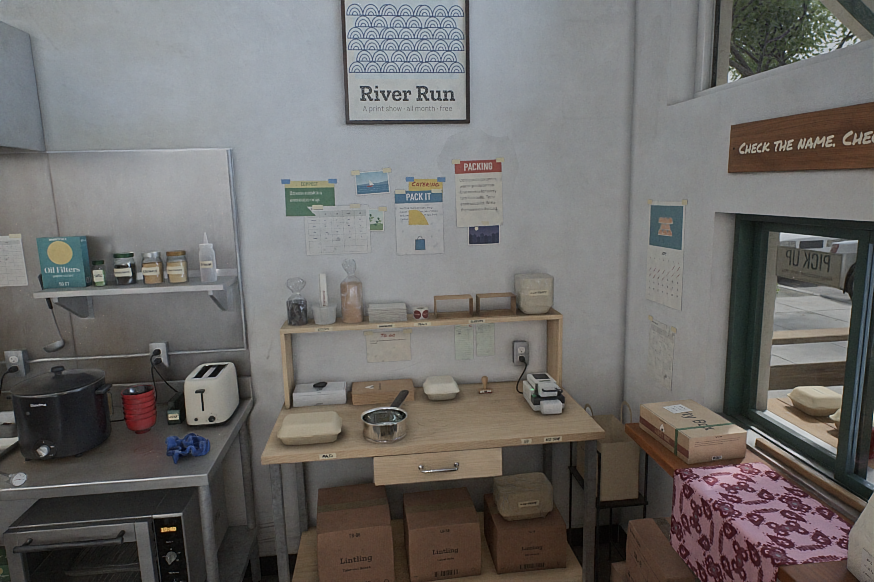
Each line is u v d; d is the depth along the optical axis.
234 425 2.198
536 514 2.280
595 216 2.531
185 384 2.167
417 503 2.356
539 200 2.492
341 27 2.285
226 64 2.263
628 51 2.424
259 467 2.561
